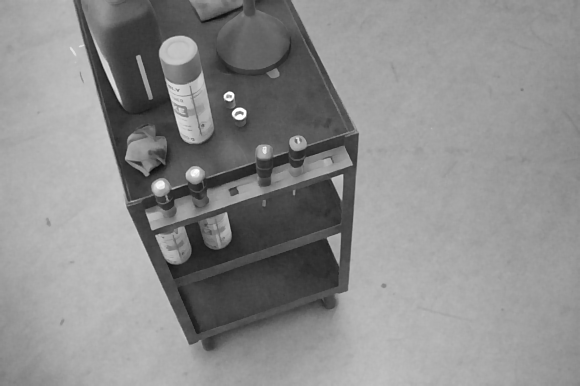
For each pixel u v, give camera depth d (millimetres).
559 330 2131
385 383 2075
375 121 2504
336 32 2698
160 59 1287
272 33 1529
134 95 1463
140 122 1502
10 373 2115
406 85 2574
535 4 2745
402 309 2181
